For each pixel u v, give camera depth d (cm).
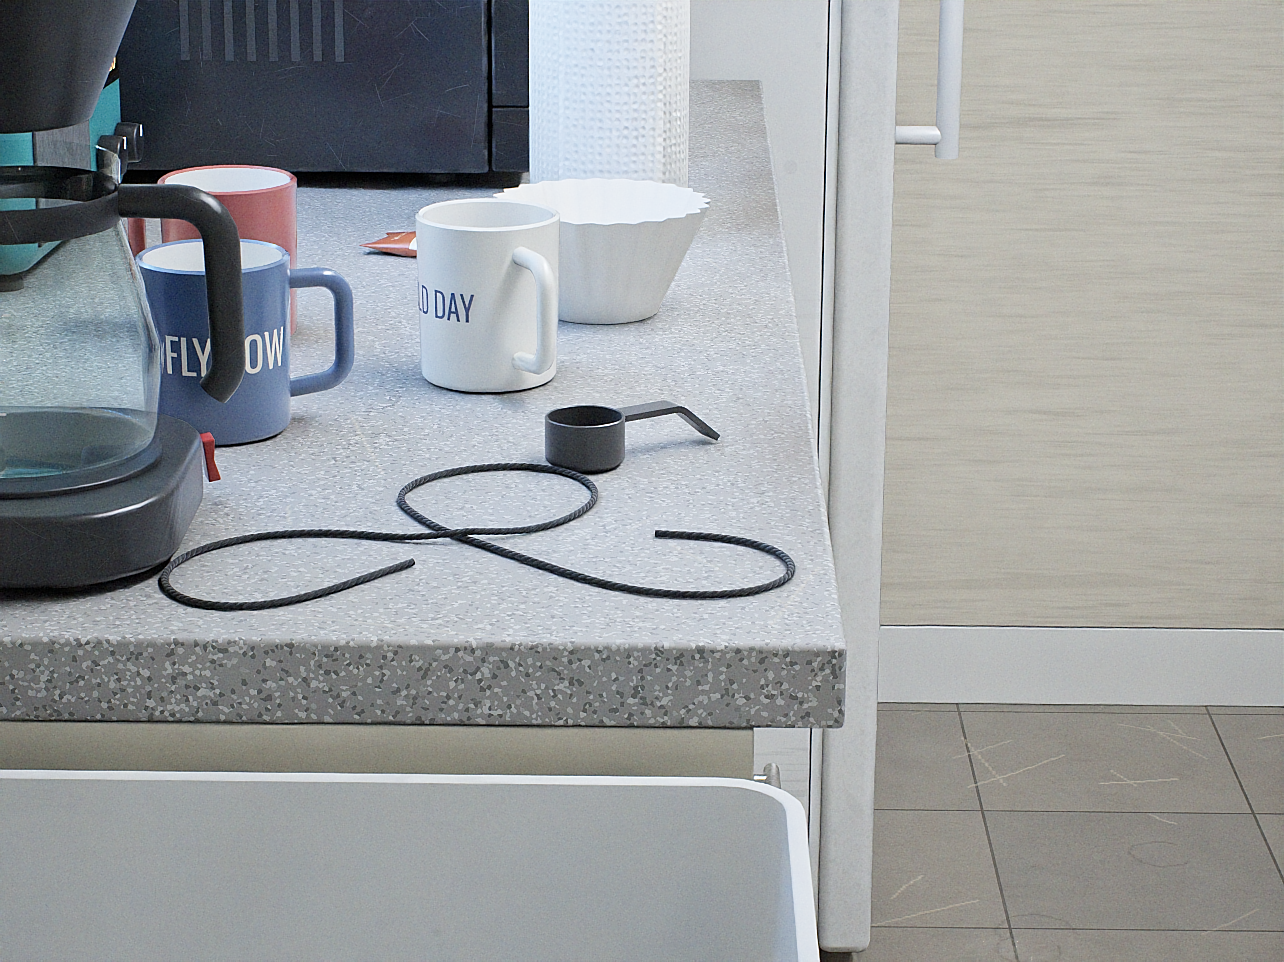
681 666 135.5
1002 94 356.4
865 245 281.6
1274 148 357.9
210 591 141.4
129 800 133.5
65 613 138.4
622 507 154.0
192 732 136.7
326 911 134.6
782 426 168.1
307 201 223.0
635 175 208.7
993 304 363.8
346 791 133.3
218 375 145.6
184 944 135.1
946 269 362.6
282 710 136.3
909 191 359.8
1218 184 359.2
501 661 135.5
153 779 133.3
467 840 133.8
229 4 222.6
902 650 376.7
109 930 135.0
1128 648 376.4
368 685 135.9
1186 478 369.9
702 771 137.0
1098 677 377.5
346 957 135.1
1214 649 376.3
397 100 224.6
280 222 181.7
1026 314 364.1
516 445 164.2
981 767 359.3
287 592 141.4
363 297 195.4
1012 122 357.3
